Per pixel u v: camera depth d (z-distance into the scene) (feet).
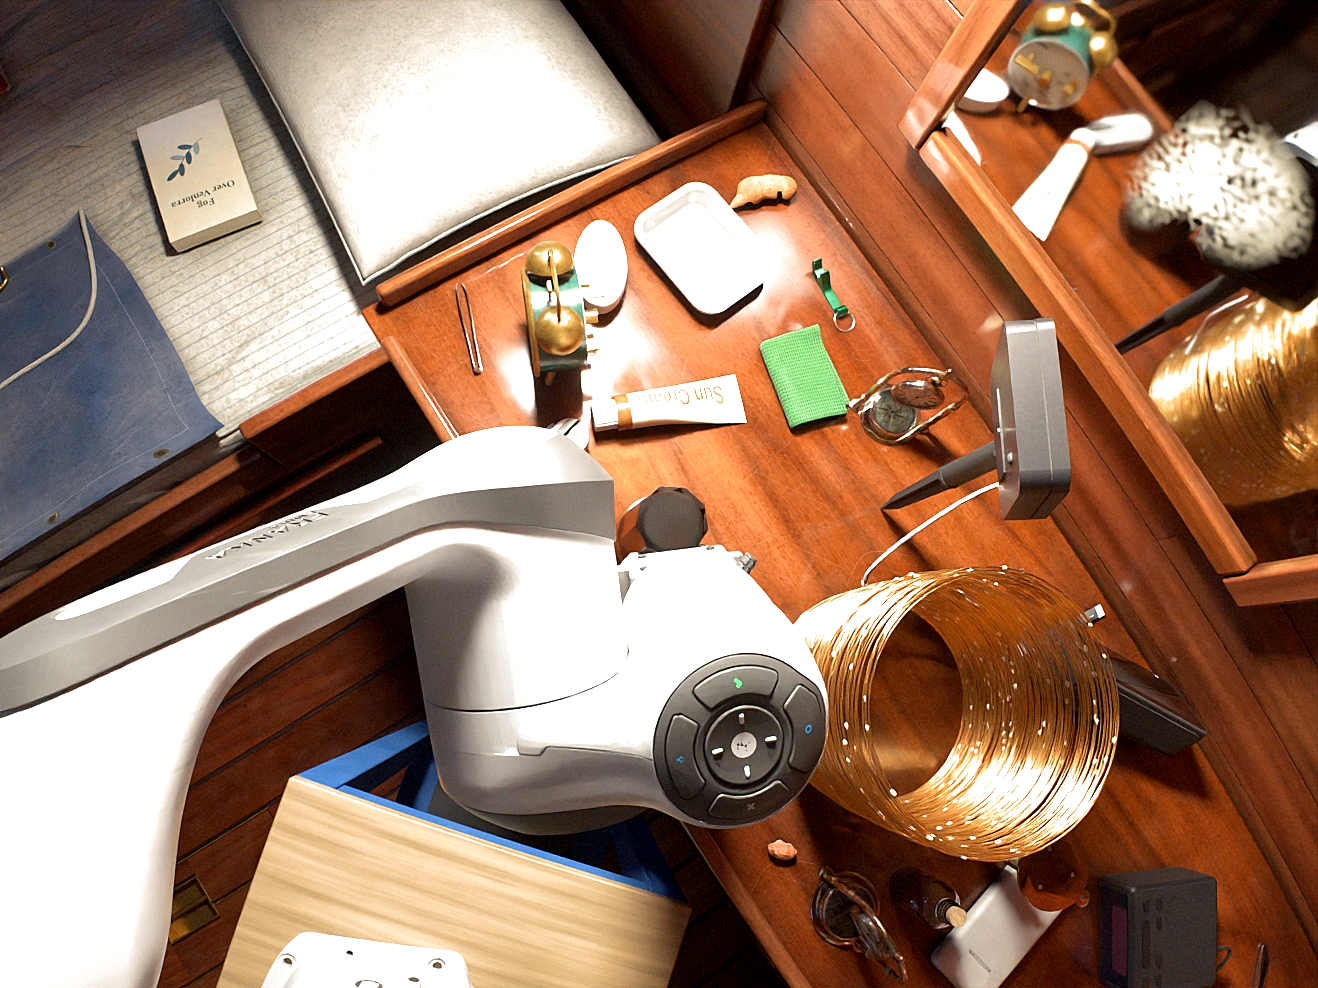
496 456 1.021
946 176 2.094
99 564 2.917
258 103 3.158
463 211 2.903
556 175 3.012
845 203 2.669
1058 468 1.408
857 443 2.560
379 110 2.774
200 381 2.906
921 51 1.998
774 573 2.434
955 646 2.391
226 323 2.960
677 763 0.924
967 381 2.621
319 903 2.145
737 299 2.538
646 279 2.596
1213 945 2.168
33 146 2.993
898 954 1.844
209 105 3.014
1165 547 2.200
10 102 3.023
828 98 2.434
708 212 2.658
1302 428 1.576
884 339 2.653
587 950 2.206
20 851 0.548
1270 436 1.662
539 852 2.374
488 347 2.481
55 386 2.784
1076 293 1.963
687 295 2.520
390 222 2.787
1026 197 1.934
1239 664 2.151
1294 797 2.184
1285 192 1.347
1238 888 2.391
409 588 1.061
